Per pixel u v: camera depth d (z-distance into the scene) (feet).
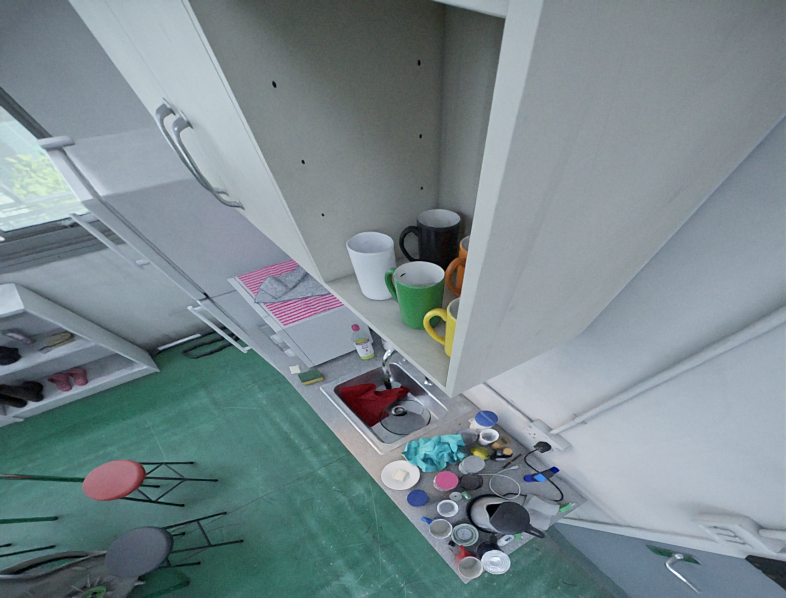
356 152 1.126
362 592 4.968
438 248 1.434
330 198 1.225
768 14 0.392
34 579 3.741
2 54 3.309
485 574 5.126
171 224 2.623
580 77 0.339
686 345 1.153
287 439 6.276
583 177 0.489
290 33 0.800
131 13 0.990
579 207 0.555
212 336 7.616
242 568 5.108
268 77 0.849
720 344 1.012
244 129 0.957
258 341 3.850
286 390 6.865
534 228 0.542
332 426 3.280
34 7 3.176
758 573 1.782
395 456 3.124
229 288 3.415
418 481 2.999
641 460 1.860
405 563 5.187
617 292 1.180
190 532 5.369
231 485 5.790
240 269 3.286
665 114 0.457
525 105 0.335
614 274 0.975
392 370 3.901
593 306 1.179
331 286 1.576
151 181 2.362
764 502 1.389
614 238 0.743
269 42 0.796
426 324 1.209
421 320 1.350
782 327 0.899
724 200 0.804
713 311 1.005
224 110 0.972
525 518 2.170
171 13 0.784
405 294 1.193
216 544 4.781
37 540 5.264
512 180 0.420
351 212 1.322
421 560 5.214
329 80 0.918
